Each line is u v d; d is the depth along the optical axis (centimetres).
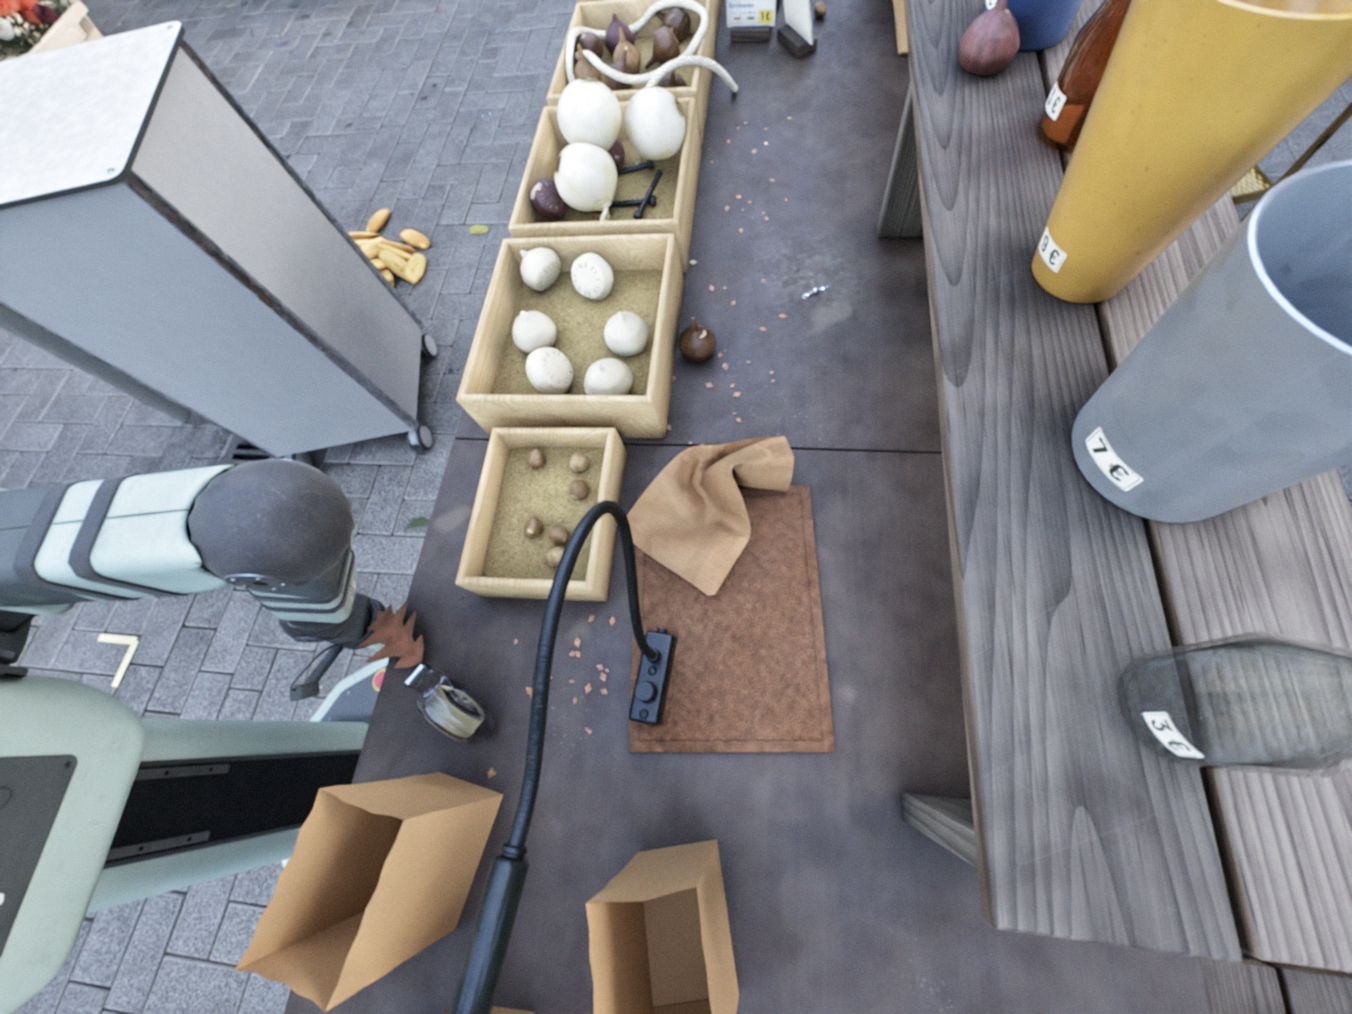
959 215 45.2
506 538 61.6
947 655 54.6
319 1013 48.8
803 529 60.9
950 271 43.1
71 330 107.8
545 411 63.9
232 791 77.5
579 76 87.5
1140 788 28.7
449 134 222.1
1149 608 32.0
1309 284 27.8
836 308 72.6
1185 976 43.5
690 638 57.6
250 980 115.7
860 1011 44.8
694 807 51.8
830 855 49.2
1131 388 29.5
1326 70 24.2
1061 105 44.1
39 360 196.8
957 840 35.5
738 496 57.9
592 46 89.8
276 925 39.3
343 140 228.4
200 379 125.0
